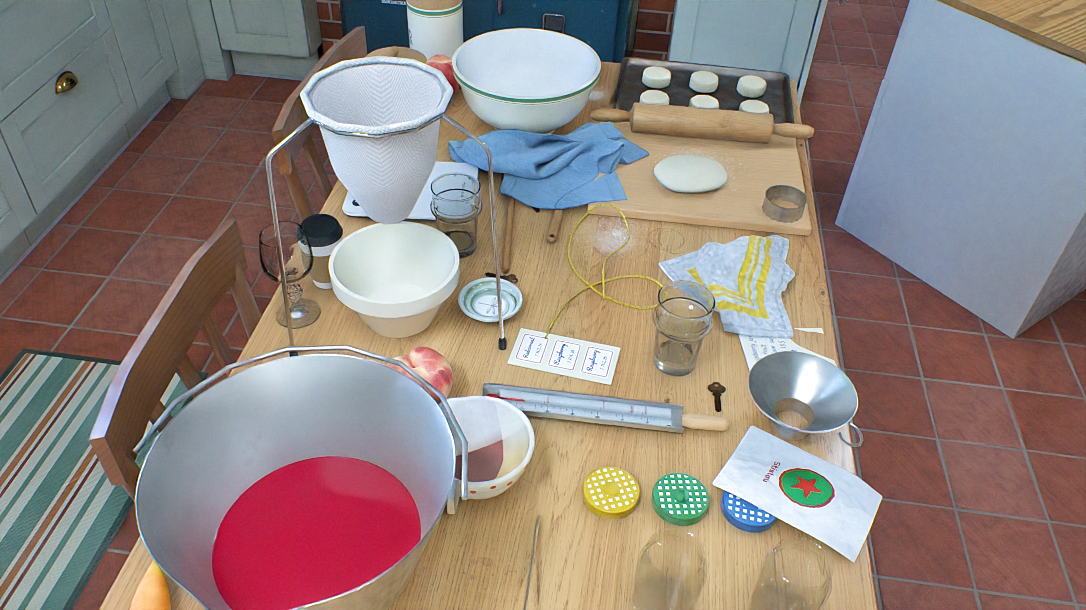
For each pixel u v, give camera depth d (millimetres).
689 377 1231
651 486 1091
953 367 2332
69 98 2570
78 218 2690
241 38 3214
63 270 2509
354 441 1029
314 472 1024
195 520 926
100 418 996
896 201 2563
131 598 959
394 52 1566
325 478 1018
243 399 971
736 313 1301
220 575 922
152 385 1107
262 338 1262
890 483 2043
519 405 1160
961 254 2451
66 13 2510
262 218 2718
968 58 2218
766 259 1366
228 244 1266
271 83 3346
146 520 832
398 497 1002
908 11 2306
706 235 1475
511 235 1442
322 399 1007
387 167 1053
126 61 2818
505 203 1525
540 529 1040
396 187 1081
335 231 1280
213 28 3206
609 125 1650
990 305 2436
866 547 1036
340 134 1005
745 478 1086
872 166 2585
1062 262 2262
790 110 1764
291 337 1200
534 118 1584
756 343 1285
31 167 2430
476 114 1638
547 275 1385
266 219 2715
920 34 2301
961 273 2474
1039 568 1889
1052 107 2093
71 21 2537
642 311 1330
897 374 2307
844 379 1147
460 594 975
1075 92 2037
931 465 2086
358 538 960
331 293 1338
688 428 1162
